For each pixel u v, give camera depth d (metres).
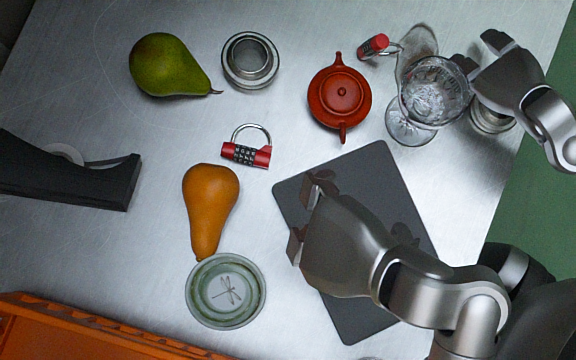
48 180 0.915
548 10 1.161
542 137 0.942
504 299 0.682
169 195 1.004
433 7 1.113
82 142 0.980
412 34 1.102
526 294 1.111
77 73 0.982
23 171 0.906
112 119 0.991
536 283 1.329
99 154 0.984
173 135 1.009
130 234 0.989
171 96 1.011
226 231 1.021
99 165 0.971
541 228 2.089
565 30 2.138
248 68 1.039
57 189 0.917
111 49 0.995
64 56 0.979
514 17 1.145
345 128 1.030
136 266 0.989
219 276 1.008
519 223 2.073
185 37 1.020
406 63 1.098
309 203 0.734
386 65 1.090
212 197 0.959
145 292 0.991
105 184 0.937
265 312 1.029
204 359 0.907
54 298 0.962
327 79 1.019
